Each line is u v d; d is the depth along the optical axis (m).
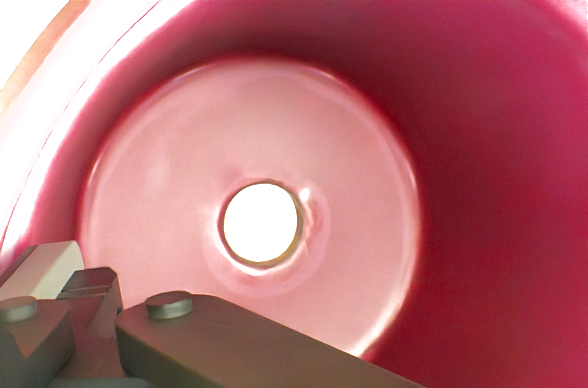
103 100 0.208
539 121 0.238
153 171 0.269
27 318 0.131
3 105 0.157
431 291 0.284
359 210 0.285
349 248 0.285
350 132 0.281
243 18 0.235
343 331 0.287
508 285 0.261
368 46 0.256
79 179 0.257
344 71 0.274
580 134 0.229
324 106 0.279
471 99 0.252
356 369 0.102
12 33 0.433
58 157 0.185
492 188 0.263
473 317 0.269
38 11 0.434
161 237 0.272
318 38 0.259
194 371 0.107
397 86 0.269
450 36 0.234
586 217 0.237
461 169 0.271
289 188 0.279
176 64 0.259
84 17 0.149
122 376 0.123
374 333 0.288
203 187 0.273
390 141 0.284
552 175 0.243
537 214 0.251
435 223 0.284
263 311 0.281
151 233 0.271
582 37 0.208
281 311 0.282
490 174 0.262
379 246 0.287
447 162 0.274
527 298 0.255
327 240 0.283
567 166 0.238
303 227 0.281
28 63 0.159
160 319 0.124
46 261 0.162
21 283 0.151
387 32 0.244
